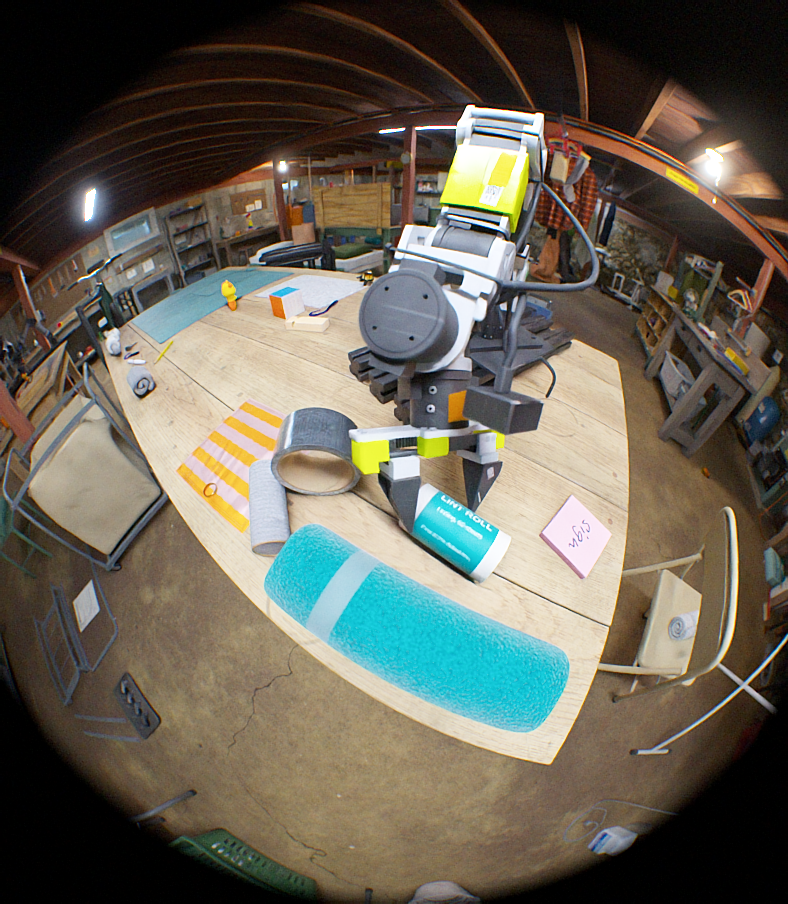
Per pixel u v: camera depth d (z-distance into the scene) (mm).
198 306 732
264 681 690
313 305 640
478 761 513
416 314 141
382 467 231
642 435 1538
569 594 232
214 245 3245
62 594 583
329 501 300
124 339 659
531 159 134
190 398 412
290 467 288
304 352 494
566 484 320
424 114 1181
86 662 423
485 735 147
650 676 591
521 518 291
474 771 484
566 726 139
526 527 284
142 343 601
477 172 150
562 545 258
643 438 1519
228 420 376
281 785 397
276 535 233
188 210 2558
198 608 824
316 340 523
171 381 450
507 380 168
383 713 658
